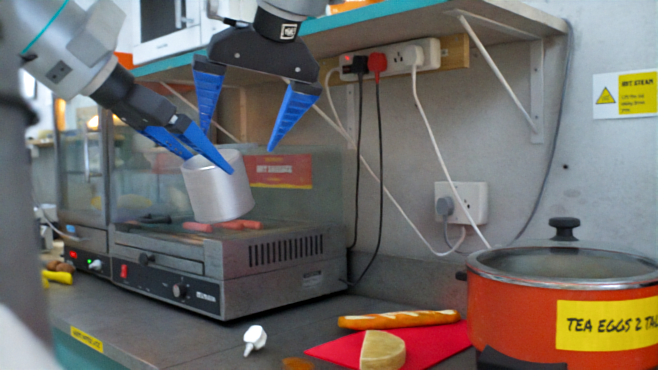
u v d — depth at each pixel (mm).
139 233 1430
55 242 2644
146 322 1173
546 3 1039
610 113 970
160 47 1369
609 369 654
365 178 1378
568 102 1022
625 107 952
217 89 703
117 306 1306
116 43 648
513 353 700
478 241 1170
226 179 752
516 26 956
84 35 586
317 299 1344
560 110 1018
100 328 1133
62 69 607
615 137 968
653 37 915
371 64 1084
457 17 859
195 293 1186
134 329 1125
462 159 1186
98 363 1129
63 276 1551
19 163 166
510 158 1109
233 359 949
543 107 1056
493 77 1125
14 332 155
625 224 964
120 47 2258
